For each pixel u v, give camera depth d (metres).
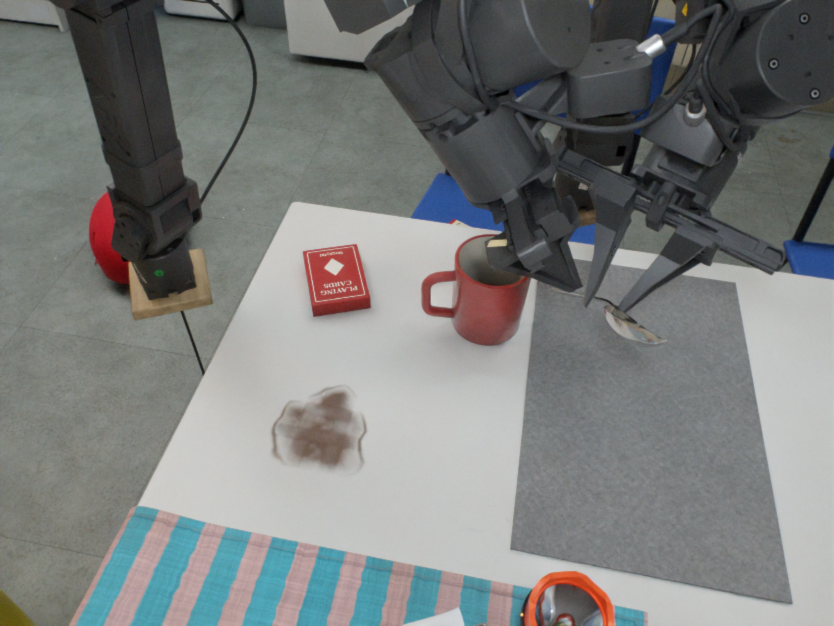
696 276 0.820
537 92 0.394
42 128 2.263
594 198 0.487
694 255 0.447
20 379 1.572
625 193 0.465
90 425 1.495
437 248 0.841
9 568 1.279
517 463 0.641
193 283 0.757
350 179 2.122
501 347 0.736
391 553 0.579
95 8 0.474
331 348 0.728
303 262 0.817
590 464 0.639
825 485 0.634
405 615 0.543
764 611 0.555
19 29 2.729
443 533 0.592
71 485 1.397
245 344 0.729
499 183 0.403
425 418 0.672
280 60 2.619
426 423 0.668
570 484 0.624
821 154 2.291
